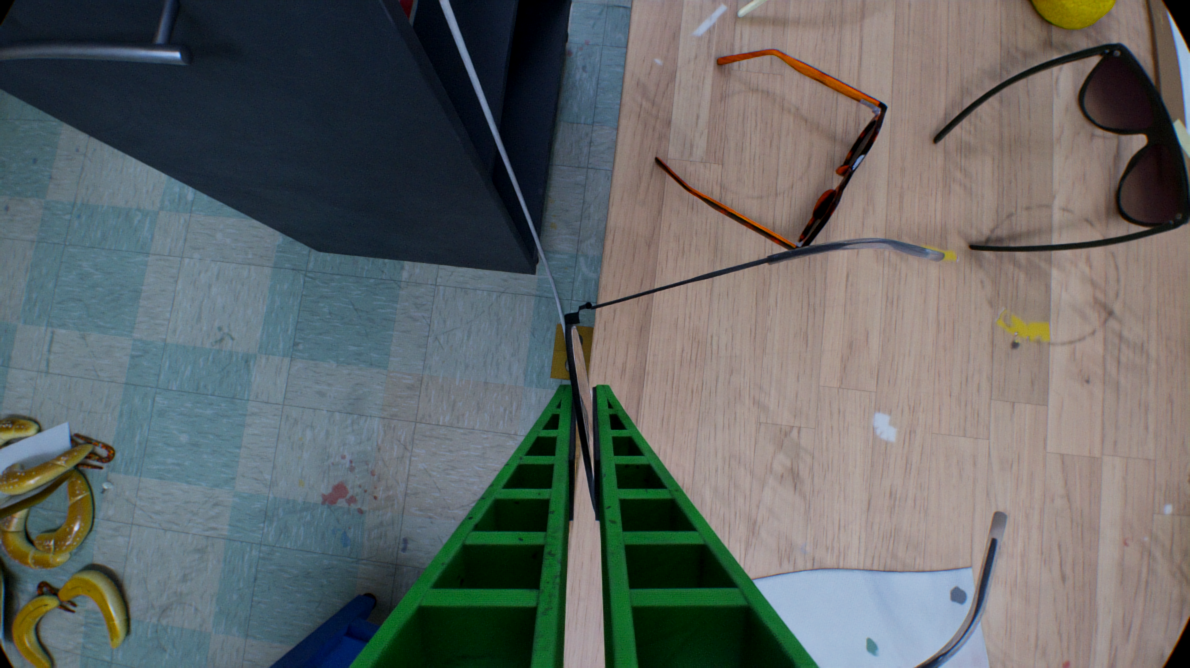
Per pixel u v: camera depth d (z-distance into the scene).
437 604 0.072
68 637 1.126
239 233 1.213
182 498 1.152
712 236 0.425
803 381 0.411
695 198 0.429
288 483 1.149
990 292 0.414
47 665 1.094
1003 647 0.386
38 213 1.234
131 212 1.227
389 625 0.067
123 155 1.243
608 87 1.225
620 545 0.084
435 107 0.446
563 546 0.087
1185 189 0.363
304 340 1.182
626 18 1.242
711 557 0.083
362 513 1.137
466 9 0.659
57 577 1.140
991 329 0.411
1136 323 0.408
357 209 0.765
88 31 0.383
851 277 0.419
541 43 1.091
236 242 1.211
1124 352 0.406
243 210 0.840
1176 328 0.407
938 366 0.409
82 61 0.428
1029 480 0.398
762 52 0.419
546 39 1.092
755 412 0.410
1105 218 0.418
